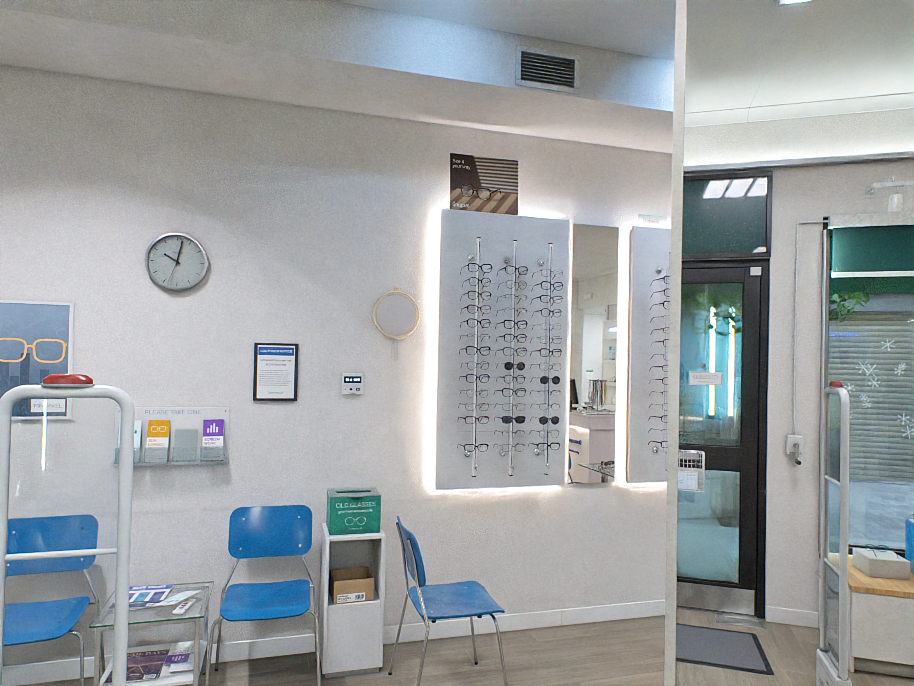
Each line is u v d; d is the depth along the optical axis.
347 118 3.477
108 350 3.142
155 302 3.203
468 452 3.555
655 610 3.984
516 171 3.681
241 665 3.240
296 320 3.395
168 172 3.223
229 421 3.298
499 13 2.965
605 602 3.903
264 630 3.341
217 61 2.929
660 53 3.315
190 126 3.254
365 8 2.933
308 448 3.409
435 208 3.614
